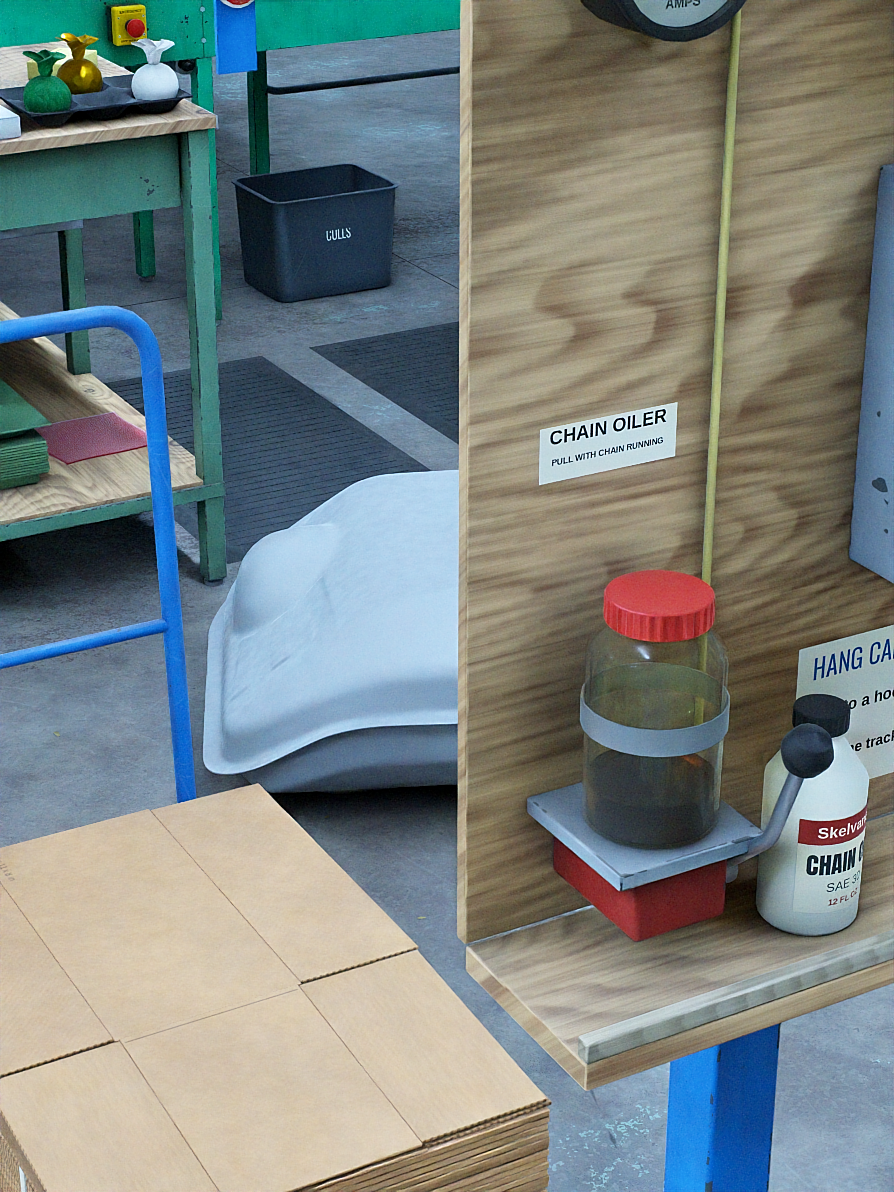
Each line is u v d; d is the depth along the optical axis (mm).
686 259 1418
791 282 1465
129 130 3831
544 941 1543
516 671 1473
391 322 5634
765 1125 1775
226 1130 2246
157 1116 2260
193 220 3960
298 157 7064
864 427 1531
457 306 5748
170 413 5047
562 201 1358
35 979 2455
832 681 1614
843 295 1490
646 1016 1440
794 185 1438
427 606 3380
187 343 5489
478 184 1326
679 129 1380
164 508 2845
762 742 1604
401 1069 2334
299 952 2502
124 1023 2384
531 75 1316
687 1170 1792
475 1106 2290
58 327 2706
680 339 1438
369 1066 2336
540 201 1350
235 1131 2245
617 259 1393
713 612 1418
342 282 5815
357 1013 2409
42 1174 2186
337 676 3344
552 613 1469
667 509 1484
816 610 1582
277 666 3466
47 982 2450
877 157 1462
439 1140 2253
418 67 8206
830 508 1554
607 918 1568
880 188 1467
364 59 8324
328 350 5430
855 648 1614
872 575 1596
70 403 4520
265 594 3637
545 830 1535
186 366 5342
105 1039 2359
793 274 1463
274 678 3442
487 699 1469
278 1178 2191
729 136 1389
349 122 7469
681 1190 1807
